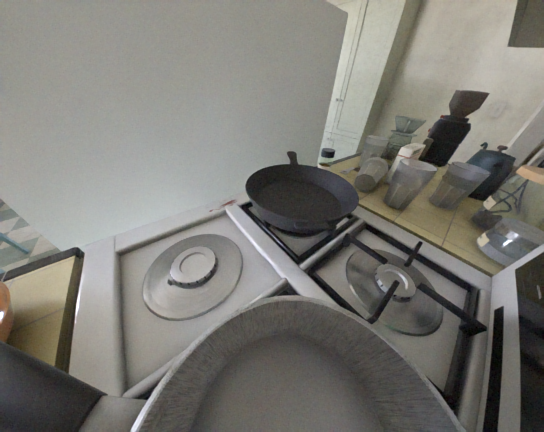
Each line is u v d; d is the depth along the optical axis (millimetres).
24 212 391
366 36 1495
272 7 482
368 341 118
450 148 705
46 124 343
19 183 361
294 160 484
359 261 312
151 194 569
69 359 182
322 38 635
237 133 643
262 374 150
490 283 267
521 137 1091
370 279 282
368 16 1419
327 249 320
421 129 1680
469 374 173
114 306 217
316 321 145
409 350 202
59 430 66
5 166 333
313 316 140
